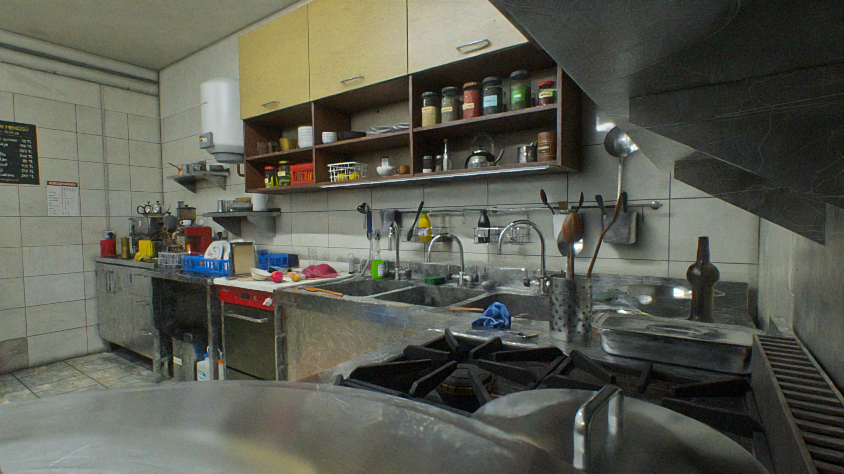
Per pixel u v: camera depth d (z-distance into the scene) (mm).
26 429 118
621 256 1750
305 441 110
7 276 3284
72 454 100
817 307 676
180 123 3936
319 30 2291
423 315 1511
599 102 320
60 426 119
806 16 187
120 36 3378
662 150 549
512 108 1710
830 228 615
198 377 2811
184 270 2815
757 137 267
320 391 165
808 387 506
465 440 124
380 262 2489
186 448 103
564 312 1065
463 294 2024
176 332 3135
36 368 3387
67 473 92
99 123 3763
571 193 1858
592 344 996
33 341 3418
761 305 1390
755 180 683
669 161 656
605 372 750
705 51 225
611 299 1693
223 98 2876
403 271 2305
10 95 3279
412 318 1541
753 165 269
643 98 304
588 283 1016
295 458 100
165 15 3047
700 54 229
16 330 3333
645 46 217
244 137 2793
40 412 139
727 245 1538
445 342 1070
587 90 290
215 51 3521
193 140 3807
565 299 1078
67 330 3600
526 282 1881
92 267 3739
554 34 202
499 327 1152
